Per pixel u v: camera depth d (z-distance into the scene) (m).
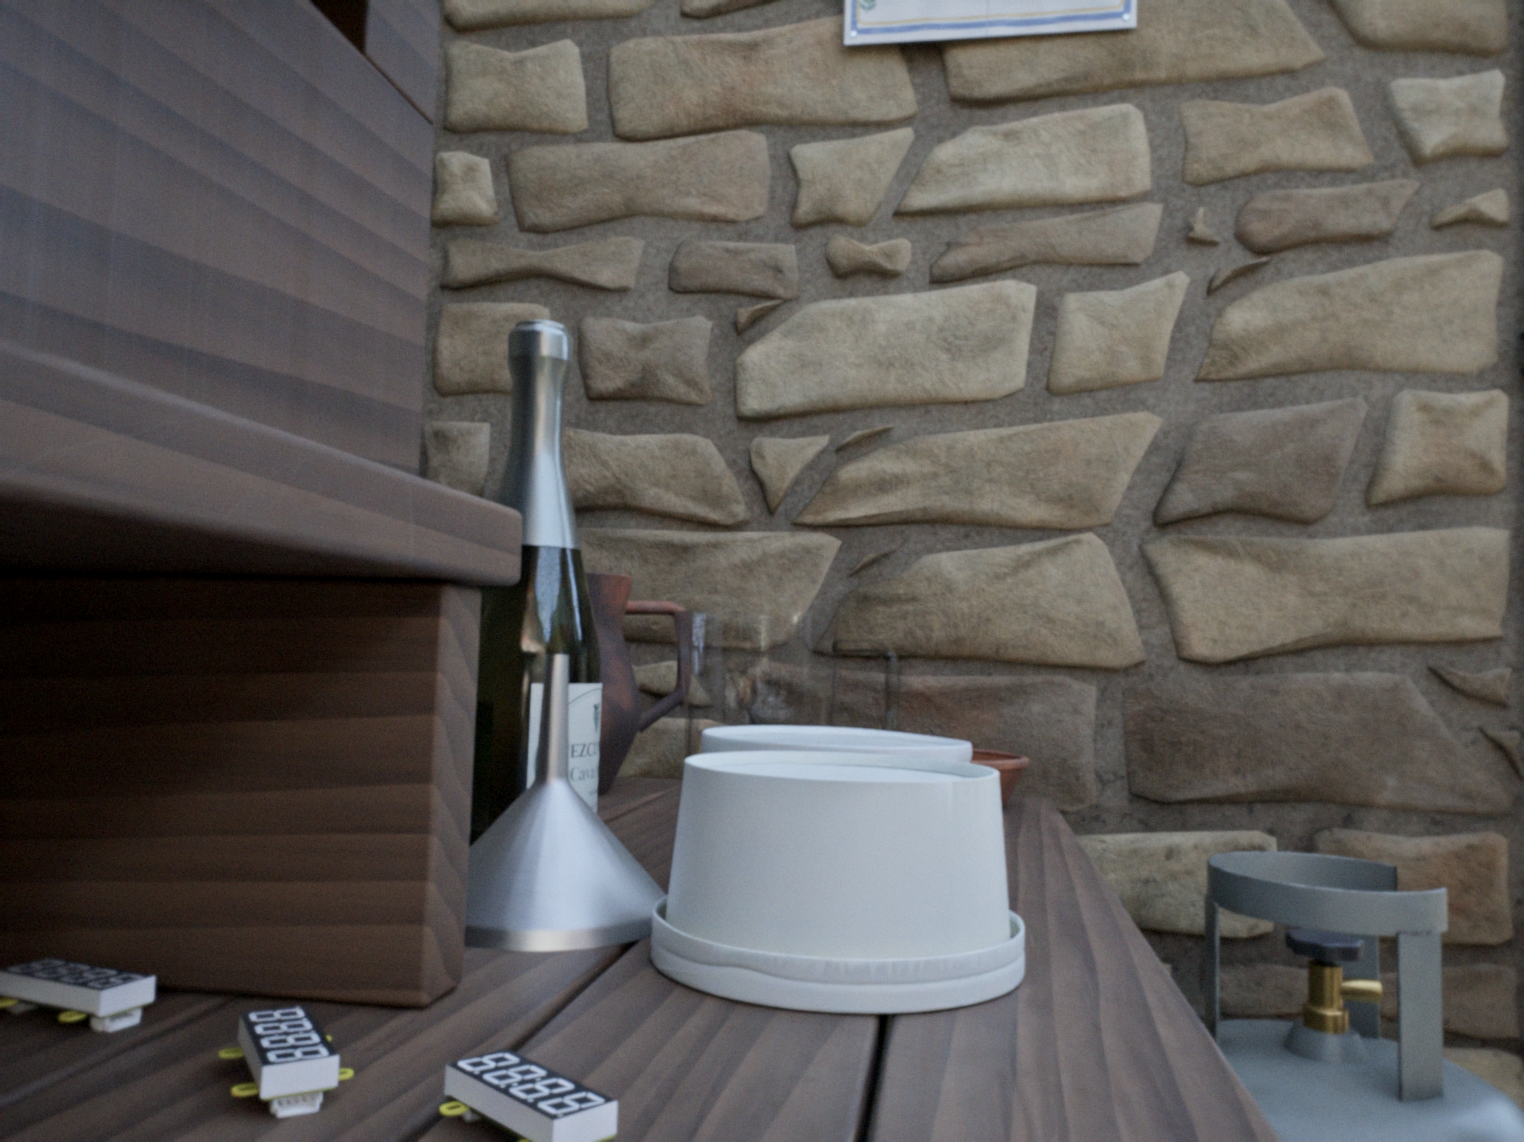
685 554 1.256
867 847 0.428
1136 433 1.194
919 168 1.254
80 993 0.378
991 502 1.209
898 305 1.237
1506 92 1.169
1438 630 1.133
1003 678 1.200
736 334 1.278
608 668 0.994
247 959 0.415
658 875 0.659
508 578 0.443
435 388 1.329
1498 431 1.137
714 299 1.285
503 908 0.499
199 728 0.424
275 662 0.421
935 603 1.206
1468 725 1.134
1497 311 1.156
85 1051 0.361
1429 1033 0.844
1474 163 1.169
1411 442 1.147
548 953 0.486
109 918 0.424
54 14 0.273
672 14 1.316
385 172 0.425
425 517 0.373
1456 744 1.130
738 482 1.266
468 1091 0.308
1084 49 1.223
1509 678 1.131
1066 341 1.213
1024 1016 0.420
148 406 0.246
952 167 1.237
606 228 1.311
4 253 0.259
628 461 1.269
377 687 0.414
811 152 1.265
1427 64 1.183
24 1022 0.386
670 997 0.429
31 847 0.431
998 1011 0.425
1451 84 1.167
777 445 1.251
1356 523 1.163
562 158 1.315
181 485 0.256
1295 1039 0.914
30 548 0.328
